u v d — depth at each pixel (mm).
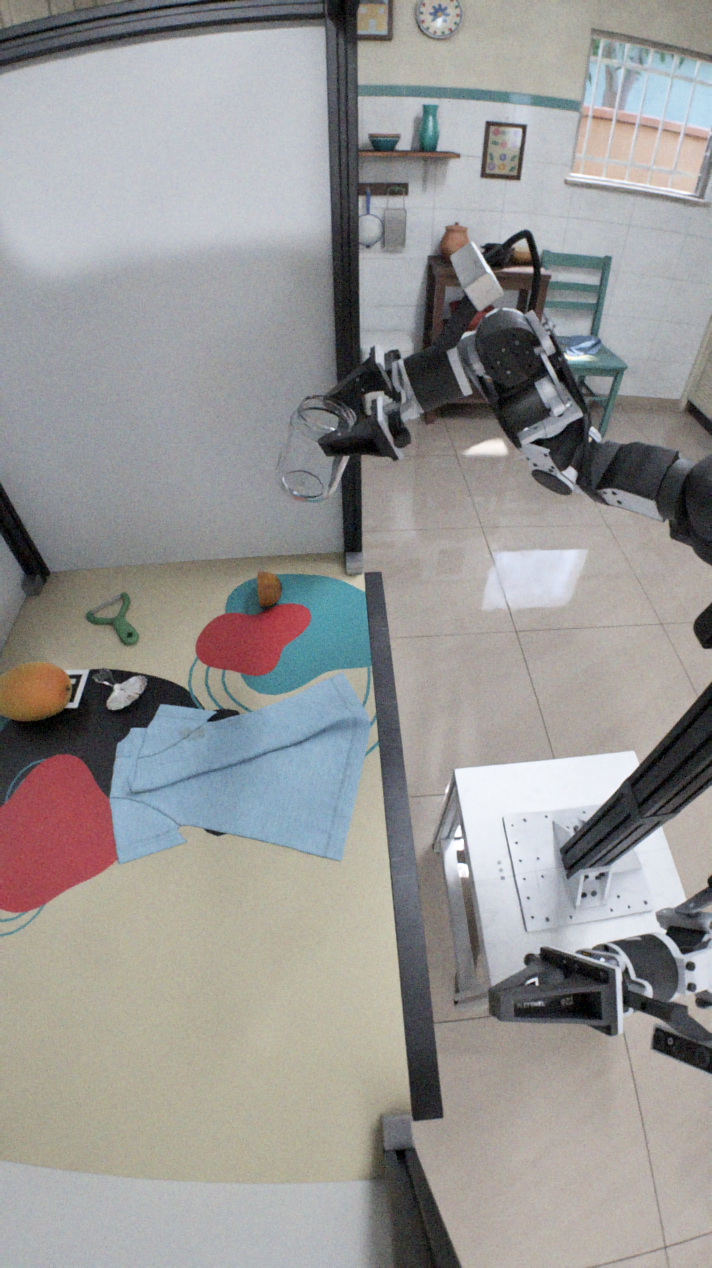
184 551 886
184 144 436
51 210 465
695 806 1481
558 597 2027
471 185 2144
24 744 675
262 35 363
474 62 1713
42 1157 382
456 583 2069
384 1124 404
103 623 810
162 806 624
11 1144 385
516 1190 907
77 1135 399
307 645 786
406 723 1677
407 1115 412
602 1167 923
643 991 309
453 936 1163
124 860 580
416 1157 363
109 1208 297
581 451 604
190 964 514
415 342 2786
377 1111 430
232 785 644
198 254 530
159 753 665
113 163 439
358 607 834
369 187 2124
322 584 866
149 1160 392
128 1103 424
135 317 578
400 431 449
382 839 605
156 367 633
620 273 2481
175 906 552
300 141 447
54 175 437
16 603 824
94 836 599
